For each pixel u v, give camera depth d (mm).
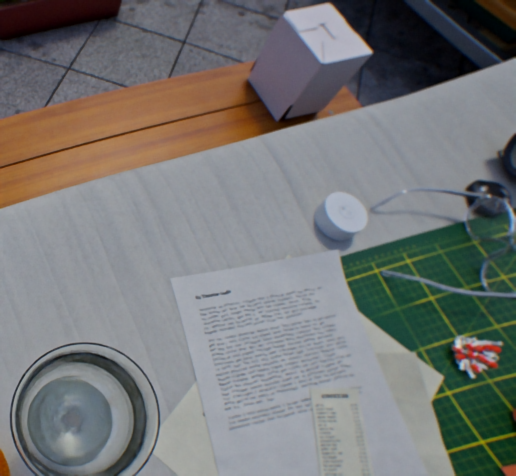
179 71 1578
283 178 474
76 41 1640
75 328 416
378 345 404
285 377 392
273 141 493
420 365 396
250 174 475
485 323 413
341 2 1762
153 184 467
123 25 1681
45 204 459
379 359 398
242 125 883
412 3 1485
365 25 1706
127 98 907
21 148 854
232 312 420
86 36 1652
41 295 427
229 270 437
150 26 1680
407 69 1606
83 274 434
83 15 1640
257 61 884
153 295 428
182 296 427
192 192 465
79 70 1575
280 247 448
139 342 411
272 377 393
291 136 497
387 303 421
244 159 482
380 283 430
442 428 374
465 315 416
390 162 490
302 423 376
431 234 453
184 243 447
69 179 827
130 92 914
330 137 496
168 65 1592
